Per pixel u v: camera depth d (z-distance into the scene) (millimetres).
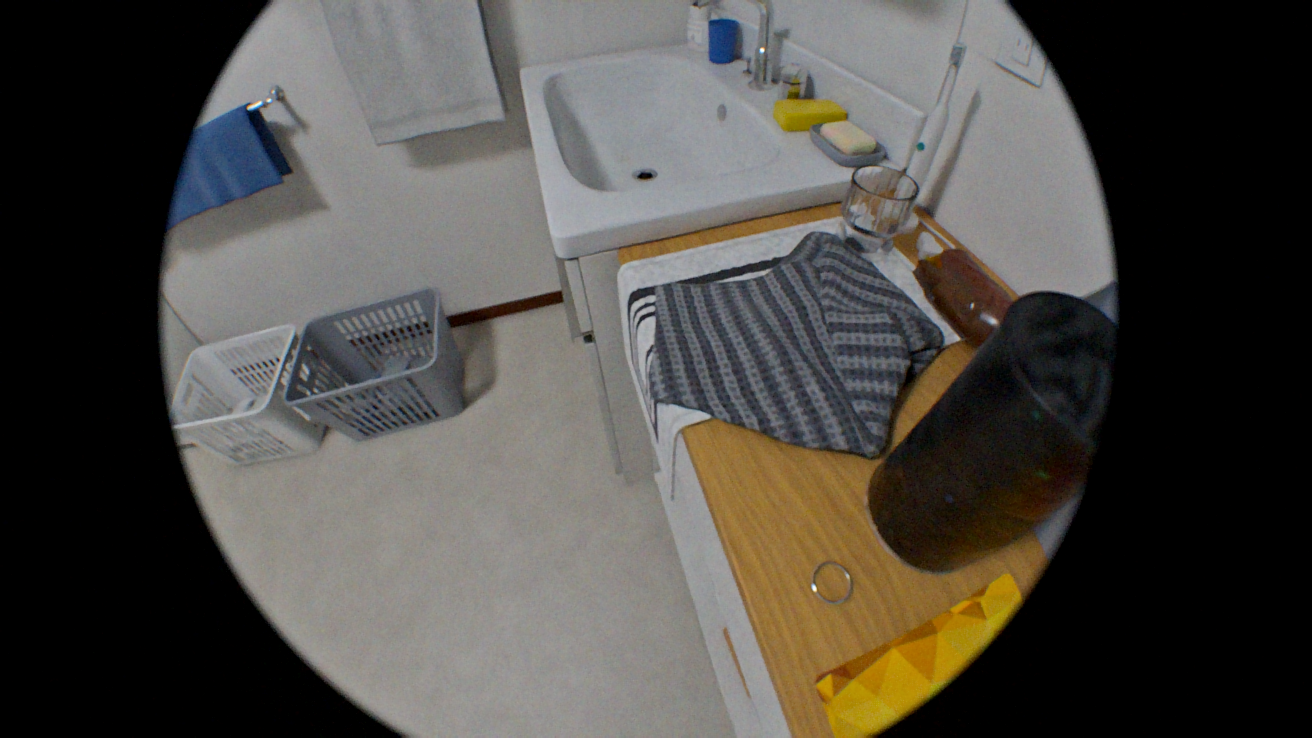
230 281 1172
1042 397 238
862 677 239
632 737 752
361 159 1063
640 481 1140
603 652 870
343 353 1324
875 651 249
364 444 1251
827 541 305
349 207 1144
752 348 406
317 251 1205
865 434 342
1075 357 209
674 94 1039
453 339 1381
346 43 803
